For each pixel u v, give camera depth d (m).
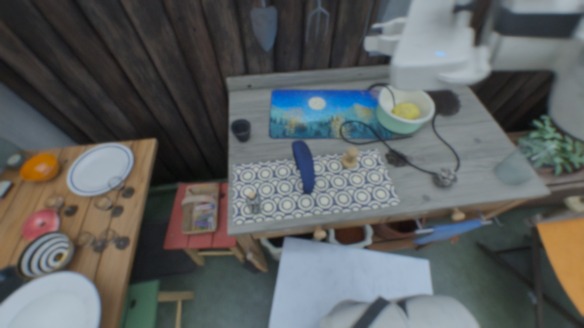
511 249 1.331
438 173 0.705
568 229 1.028
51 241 0.667
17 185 0.790
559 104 0.230
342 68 0.943
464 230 0.798
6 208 0.747
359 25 0.815
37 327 0.567
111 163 0.830
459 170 0.759
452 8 0.285
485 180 0.740
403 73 0.265
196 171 1.438
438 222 1.484
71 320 0.584
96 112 0.981
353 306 0.408
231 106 0.905
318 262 0.771
